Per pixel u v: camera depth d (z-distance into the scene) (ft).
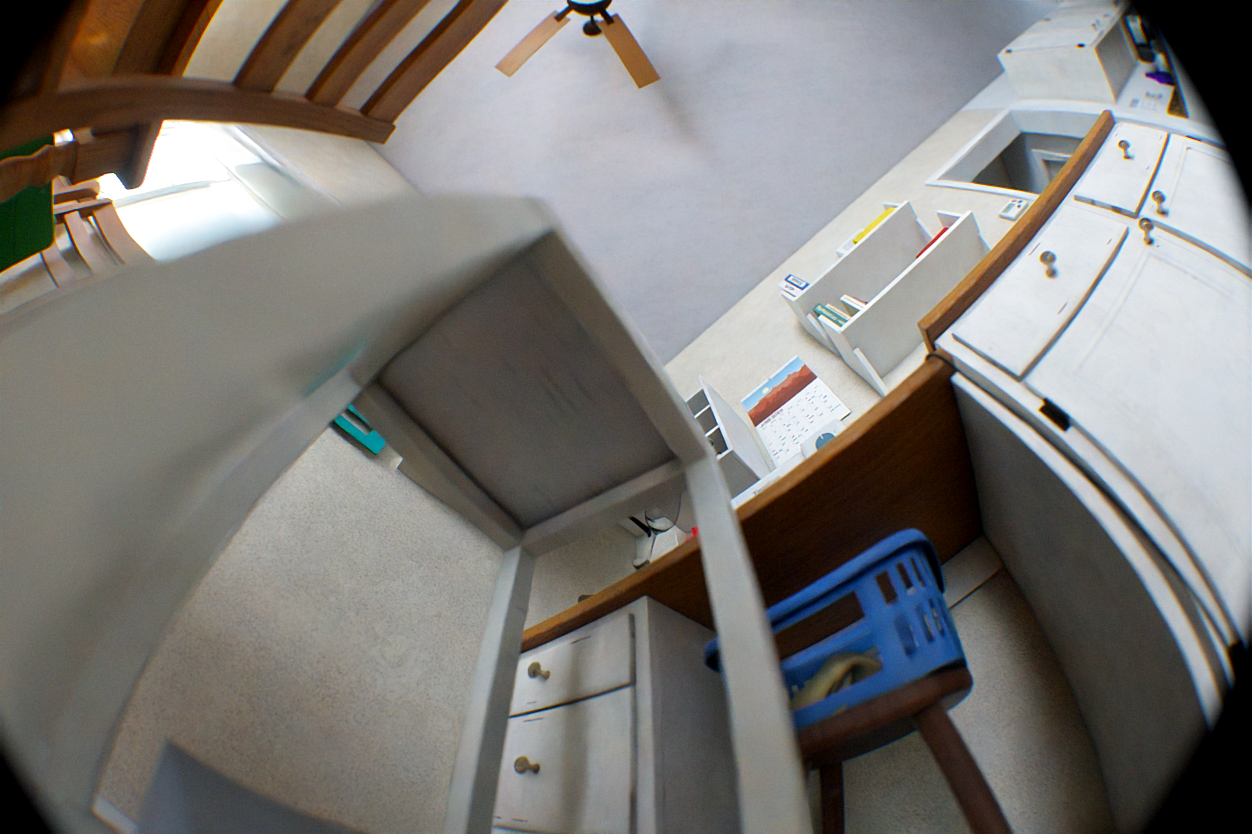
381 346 1.243
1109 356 0.641
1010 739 0.841
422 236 0.344
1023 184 3.949
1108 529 0.424
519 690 2.032
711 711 1.643
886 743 1.118
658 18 5.030
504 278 1.228
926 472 1.494
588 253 7.345
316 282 0.197
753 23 4.691
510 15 5.348
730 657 0.816
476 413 1.506
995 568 1.556
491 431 1.549
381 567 2.356
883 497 1.576
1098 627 0.478
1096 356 0.707
